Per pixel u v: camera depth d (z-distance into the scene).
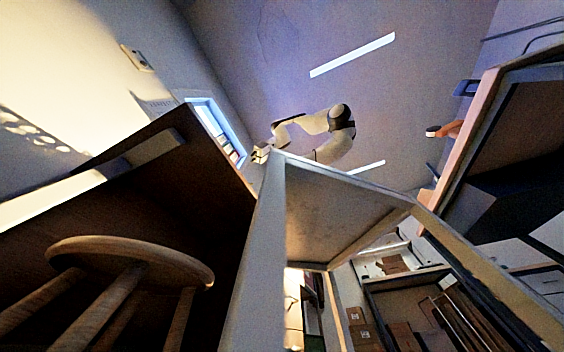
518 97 0.446
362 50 1.596
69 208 0.323
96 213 0.363
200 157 0.406
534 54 0.377
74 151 0.445
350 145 0.534
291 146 2.407
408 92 1.937
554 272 1.235
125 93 0.651
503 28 1.437
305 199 0.291
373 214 0.335
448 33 1.556
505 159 0.610
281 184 0.148
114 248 0.204
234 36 1.522
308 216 0.328
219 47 1.574
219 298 0.450
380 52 1.654
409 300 1.841
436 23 1.503
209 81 1.507
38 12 0.452
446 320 1.274
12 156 0.340
